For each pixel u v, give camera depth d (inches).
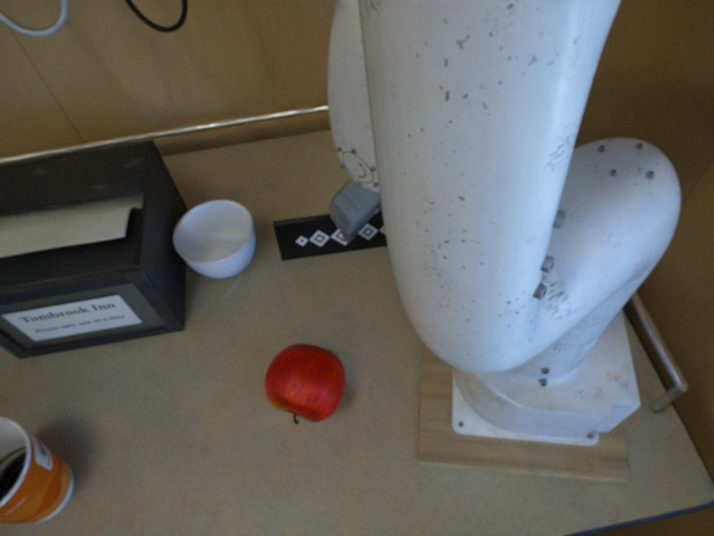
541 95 4.73
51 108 24.63
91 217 18.85
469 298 7.49
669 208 10.17
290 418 19.35
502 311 7.51
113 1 21.11
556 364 14.81
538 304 8.18
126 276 18.00
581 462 17.39
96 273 17.95
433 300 8.17
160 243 20.56
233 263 21.35
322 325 21.52
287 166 26.97
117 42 22.56
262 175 26.70
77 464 18.78
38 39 21.82
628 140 10.64
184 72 24.33
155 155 21.82
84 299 18.78
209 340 21.41
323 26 23.64
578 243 9.30
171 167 27.45
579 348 14.04
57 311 19.11
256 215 25.17
